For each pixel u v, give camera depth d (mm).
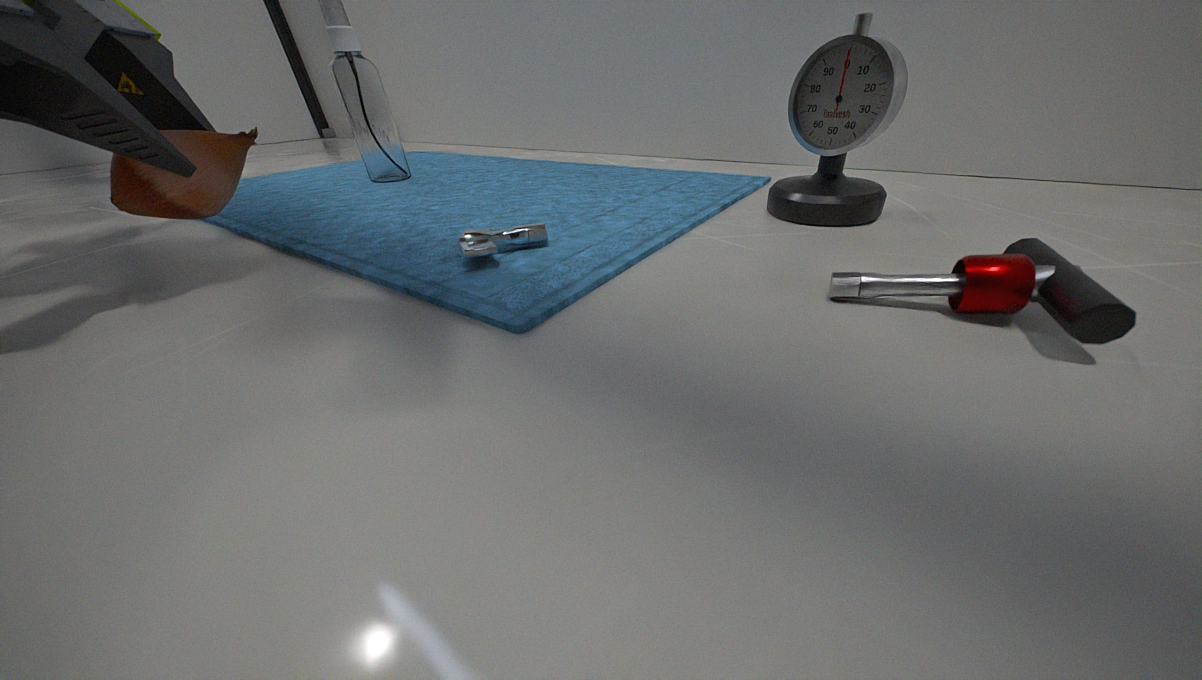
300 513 99
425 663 72
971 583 79
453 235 265
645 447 112
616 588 81
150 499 104
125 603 83
